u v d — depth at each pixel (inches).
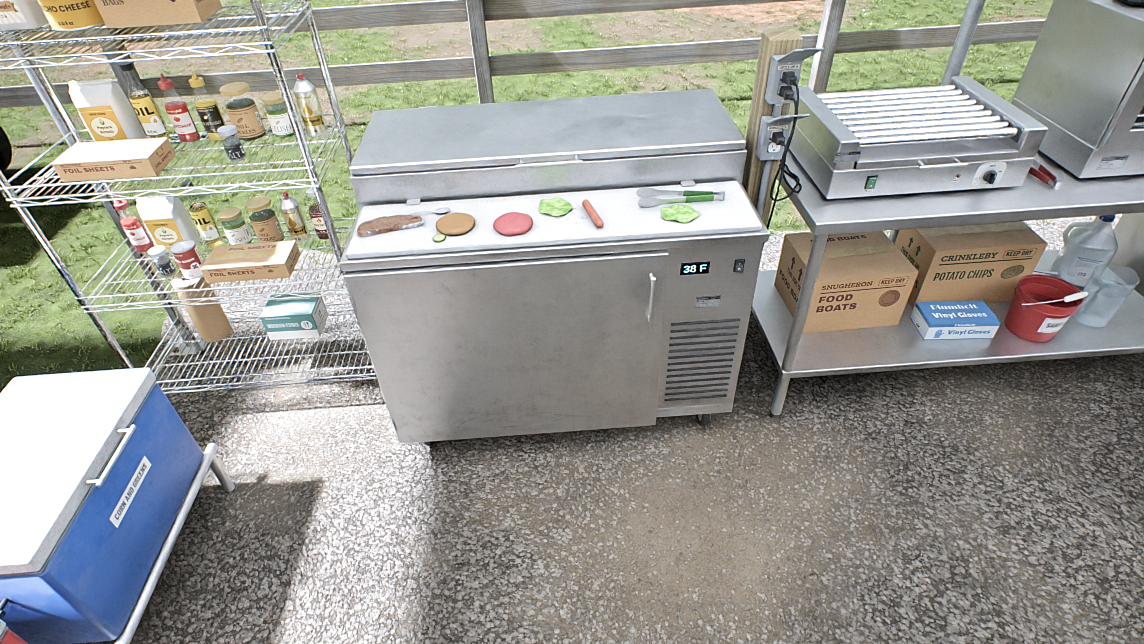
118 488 65.08
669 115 77.74
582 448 89.44
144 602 67.31
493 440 91.25
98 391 68.93
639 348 75.75
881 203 71.65
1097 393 92.82
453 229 67.47
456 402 80.05
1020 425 89.03
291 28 162.04
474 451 89.90
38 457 62.26
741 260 70.04
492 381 77.98
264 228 88.87
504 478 86.17
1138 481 81.40
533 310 71.06
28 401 68.25
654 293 68.33
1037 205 69.87
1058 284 87.66
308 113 79.22
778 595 72.30
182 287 92.77
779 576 73.99
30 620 59.98
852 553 75.74
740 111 175.54
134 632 65.54
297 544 79.99
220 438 93.86
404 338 72.68
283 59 228.46
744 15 243.91
